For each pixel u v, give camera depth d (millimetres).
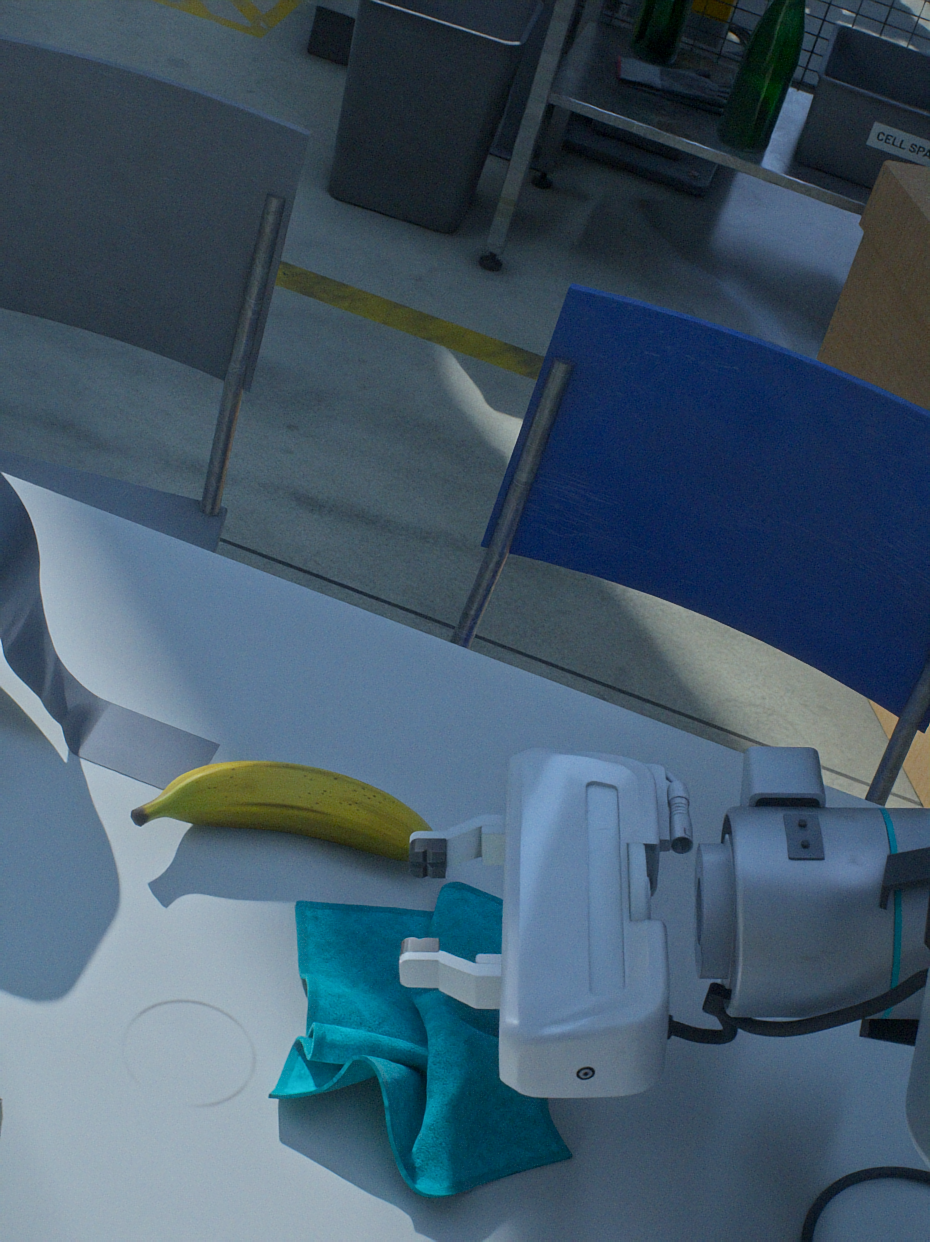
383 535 2677
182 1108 963
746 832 922
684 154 3875
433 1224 947
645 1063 881
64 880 1057
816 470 1632
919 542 1617
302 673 1238
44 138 1739
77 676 1184
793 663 2685
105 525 1304
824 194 3140
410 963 918
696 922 966
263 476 2714
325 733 1200
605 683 2548
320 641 1266
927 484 1598
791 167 3172
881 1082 1091
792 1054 1091
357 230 3336
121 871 1072
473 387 3034
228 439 1826
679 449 1656
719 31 3680
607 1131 1017
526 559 2717
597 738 1260
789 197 3898
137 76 1707
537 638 2586
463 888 1104
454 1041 987
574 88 3200
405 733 1218
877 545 1635
